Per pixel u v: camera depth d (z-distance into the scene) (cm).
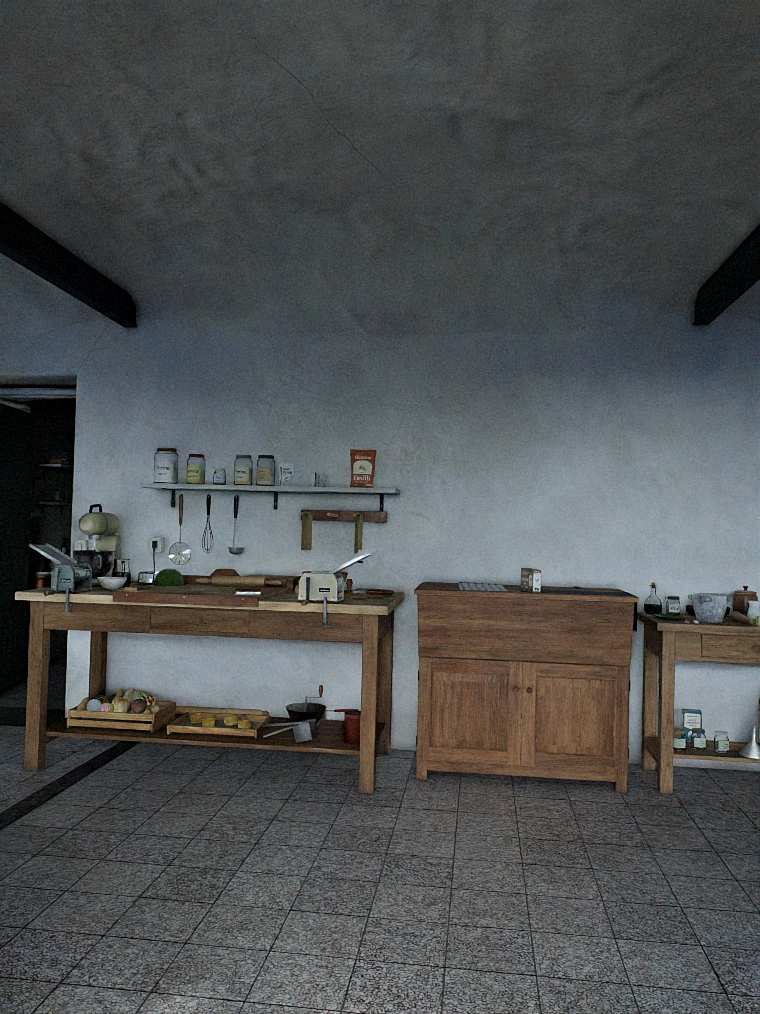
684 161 315.4
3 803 345.3
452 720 389.6
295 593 414.7
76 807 342.9
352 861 295.5
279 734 404.3
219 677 457.7
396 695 445.4
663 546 430.2
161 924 245.8
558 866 296.0
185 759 415.6
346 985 215.9
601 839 322.8
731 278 368.4
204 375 464.2
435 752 390.1
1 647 565.0
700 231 373.0
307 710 430.4
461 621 389.9
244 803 353.2
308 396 456.4
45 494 782.8
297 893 268.8
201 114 301.4
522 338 442.5
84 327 473.6
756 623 382.6
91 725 404.3
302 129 316.0
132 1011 202.1
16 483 582.6
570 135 306.4
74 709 410.3
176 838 312.5
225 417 461.9
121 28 247.6
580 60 259.0
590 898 270.8
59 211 361.4
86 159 324.1
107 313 439.4
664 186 337.9
